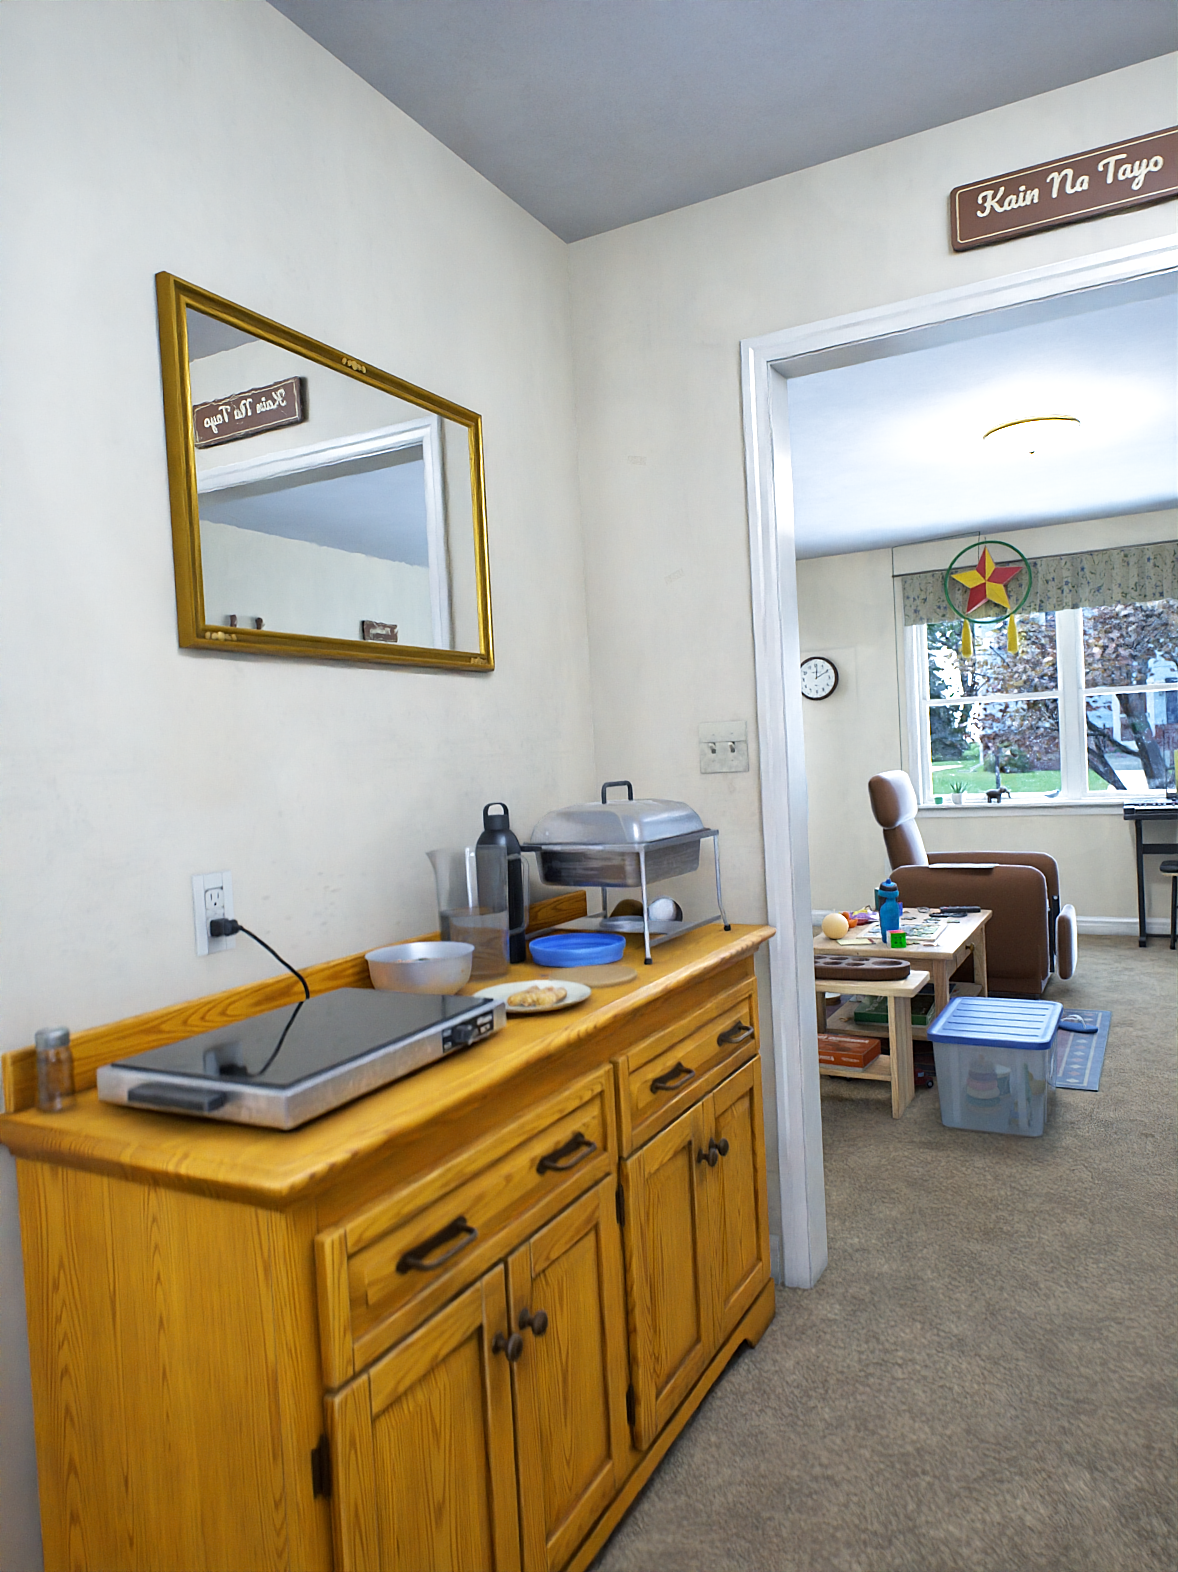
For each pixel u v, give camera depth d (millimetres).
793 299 2301
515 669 2289
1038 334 3291
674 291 2429
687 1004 1940
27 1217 1241
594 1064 1622
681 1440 1890
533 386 2393
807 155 2223
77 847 1356
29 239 1324
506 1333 1353
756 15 1790
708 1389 1951
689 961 1914
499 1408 1334
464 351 2156
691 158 2211
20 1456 1264
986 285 2102
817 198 2265
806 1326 2238
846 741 7008
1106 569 6180
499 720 2227
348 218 1855
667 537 2469
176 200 1527
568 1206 1512
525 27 1789
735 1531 1663
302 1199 1059
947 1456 1811
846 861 7050
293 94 1744
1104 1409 1914
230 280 1612
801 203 2282
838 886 7084
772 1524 1674
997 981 4829
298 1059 1206
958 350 3392
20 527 1301
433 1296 1224
